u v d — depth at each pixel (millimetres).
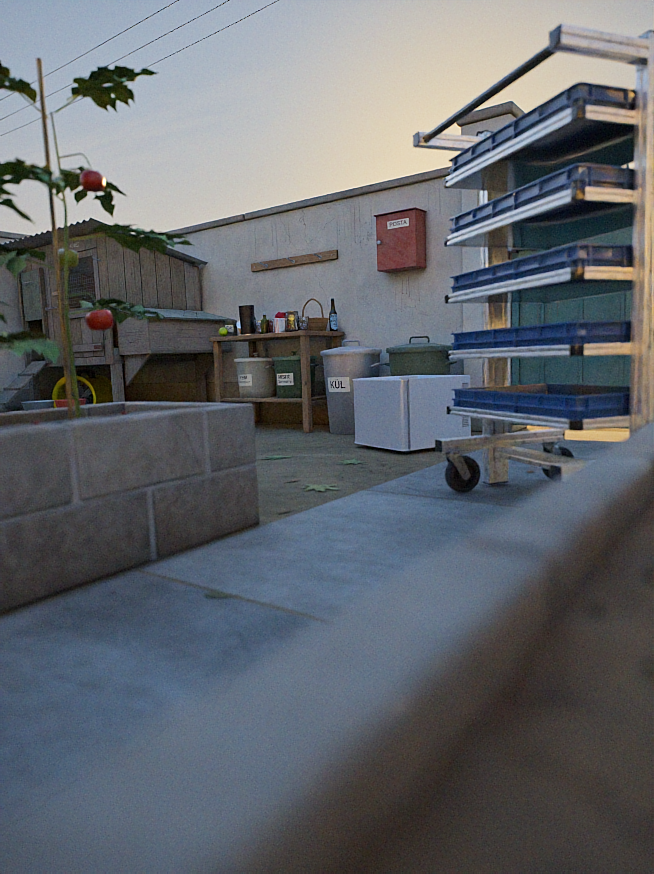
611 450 703
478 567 328
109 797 162
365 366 3826
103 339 4427
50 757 754
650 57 1433
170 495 1532
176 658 999
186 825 152
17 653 1037
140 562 1465
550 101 1536
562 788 216
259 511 1969
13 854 144
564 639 318
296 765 173
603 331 1541
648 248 1487
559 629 328
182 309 4892
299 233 4434
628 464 607
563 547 376
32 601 1254
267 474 2611
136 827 151
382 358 4157
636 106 1476
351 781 182
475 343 1935
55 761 746
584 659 302
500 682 282
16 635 1108
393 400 2986
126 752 181
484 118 3507
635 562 443
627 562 445
